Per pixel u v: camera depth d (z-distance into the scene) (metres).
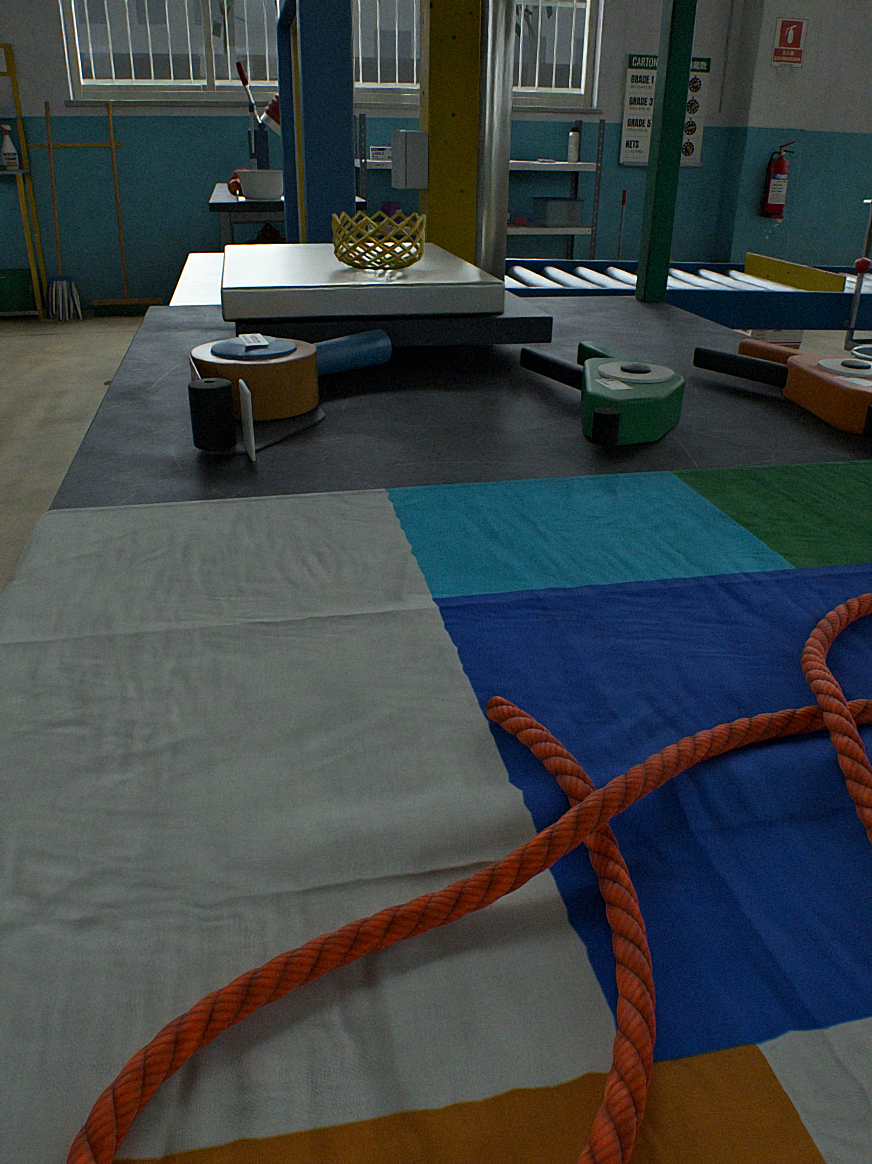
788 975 0.273
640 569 0.534
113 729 0.383
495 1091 0.239
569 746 0.378
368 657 0.440
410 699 0.408
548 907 0.298
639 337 1.163
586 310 1.339
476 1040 0.253
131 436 0.756
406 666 0.433
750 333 4.577
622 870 0.299
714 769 0.353
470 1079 0.242
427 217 1.437
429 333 0.978
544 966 0.276
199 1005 0.249
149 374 0.951
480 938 0.286
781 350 0.951
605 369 0.811
